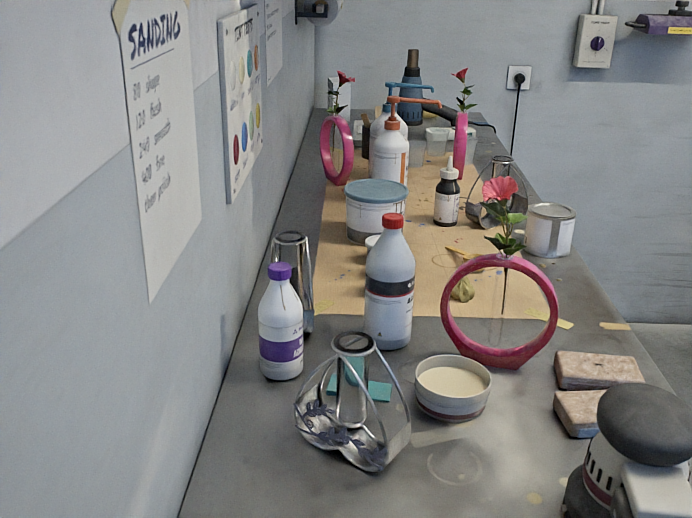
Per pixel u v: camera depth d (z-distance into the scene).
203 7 0.772
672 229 2.768
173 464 0.697
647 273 2.852
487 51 2.507
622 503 0.616
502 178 0.887
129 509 0.562
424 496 0.746
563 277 1.257
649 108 2.573
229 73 0.888
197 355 0.791
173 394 0.690
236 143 0.942
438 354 1.010
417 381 0.876
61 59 0.412
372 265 0.972
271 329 0.905
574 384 0.924
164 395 0.658
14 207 0.361
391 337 1.004
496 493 0.752
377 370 0.969
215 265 0.877
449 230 1.457
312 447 0.817
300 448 0.815
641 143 2.628
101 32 0.474
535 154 2.659
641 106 2.571
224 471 0.776
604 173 2.681
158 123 0.611
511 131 2.625
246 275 1.125
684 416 0.639
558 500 0.744
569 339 1.056
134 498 0.574
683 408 0.650
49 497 0.411
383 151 1.510
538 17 2.453
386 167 1.521
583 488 0.699
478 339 1.051
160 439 0.648
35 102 0.381
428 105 2.300
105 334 0.498
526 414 0.882
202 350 0.816
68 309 0.432
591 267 2.848
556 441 0.834
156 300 0.623
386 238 0.965
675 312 2.922
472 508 0.731
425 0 2.441
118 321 0.524
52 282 0.408
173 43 0.651
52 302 0.409
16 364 0.367
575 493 0.703
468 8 2.448
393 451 0.759
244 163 1.022
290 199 1.619
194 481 0.761
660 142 2.624
